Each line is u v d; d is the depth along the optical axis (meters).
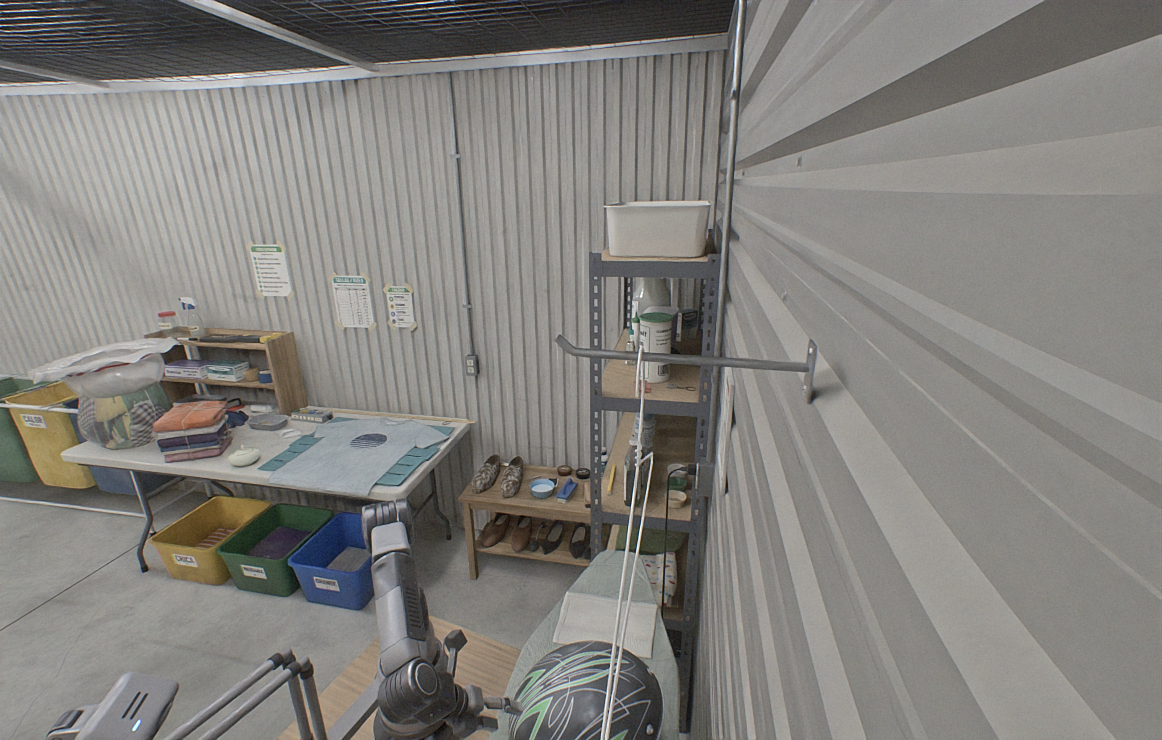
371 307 2.819
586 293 2.520
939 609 0.201
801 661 0.390
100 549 3.066
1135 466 0.114
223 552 2.609
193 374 2.982
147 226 3.005
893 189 0.263
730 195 1.291
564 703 0.873
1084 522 0.129
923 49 0.237
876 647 0.244
